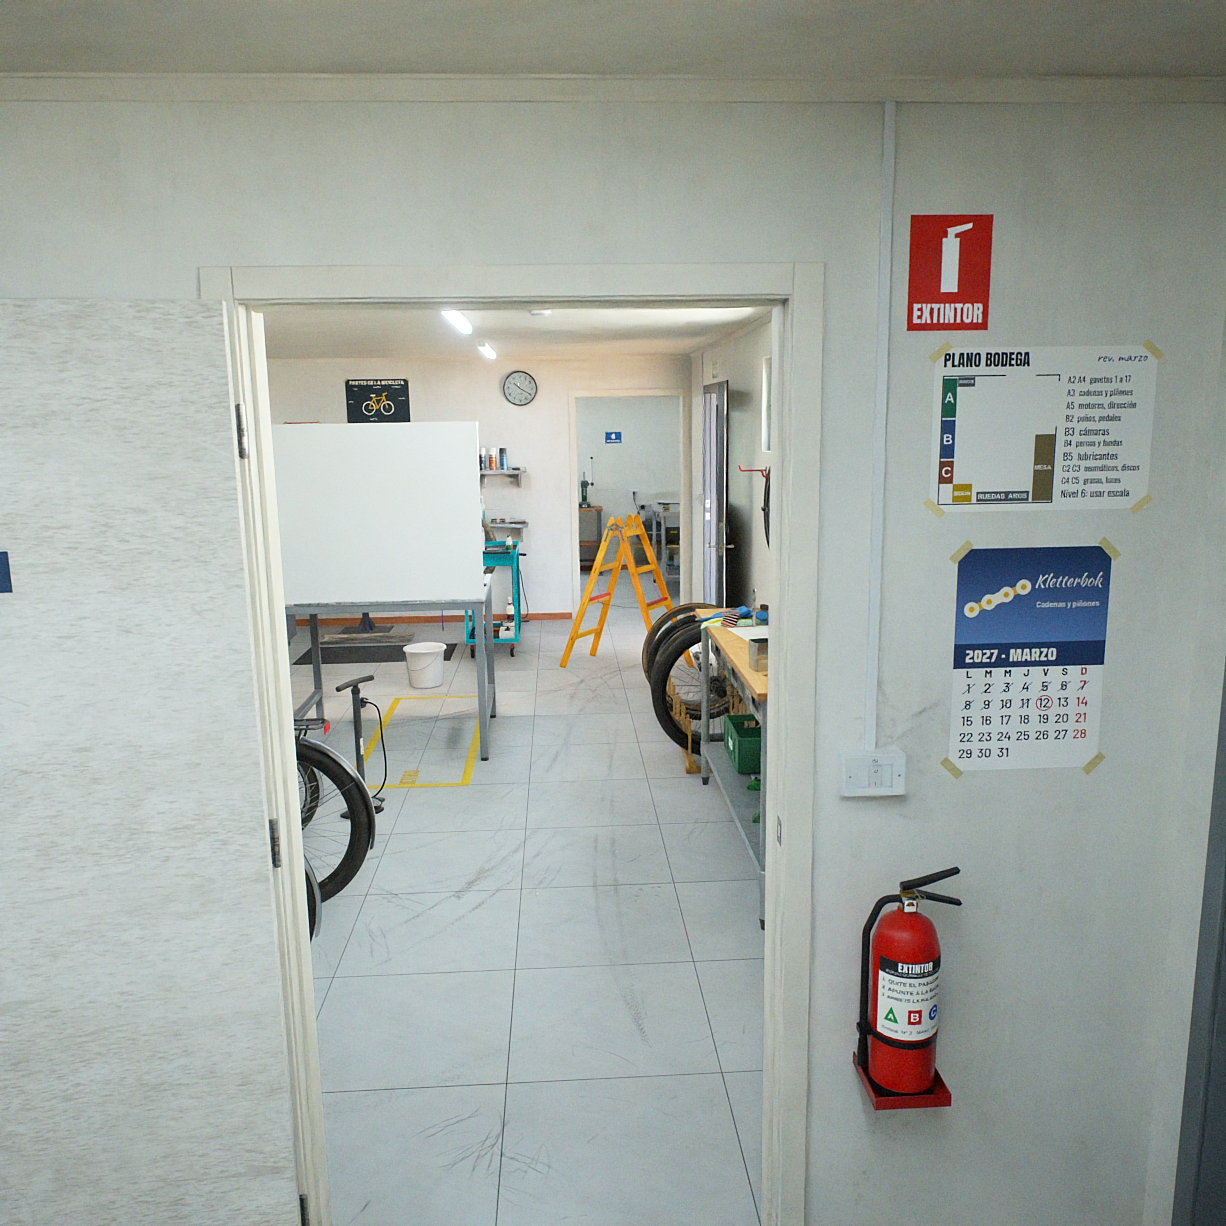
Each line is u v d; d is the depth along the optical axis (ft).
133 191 5.712
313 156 5.733
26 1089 6.146
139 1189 6.396
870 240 5.991
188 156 5.695
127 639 5.807
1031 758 6.637
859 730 6.537
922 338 6.111
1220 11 4.886
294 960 6.686
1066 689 6.565
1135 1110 7.166
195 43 5.093
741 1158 8.451
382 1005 10.753
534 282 5.887
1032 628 6.477
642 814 15.845
